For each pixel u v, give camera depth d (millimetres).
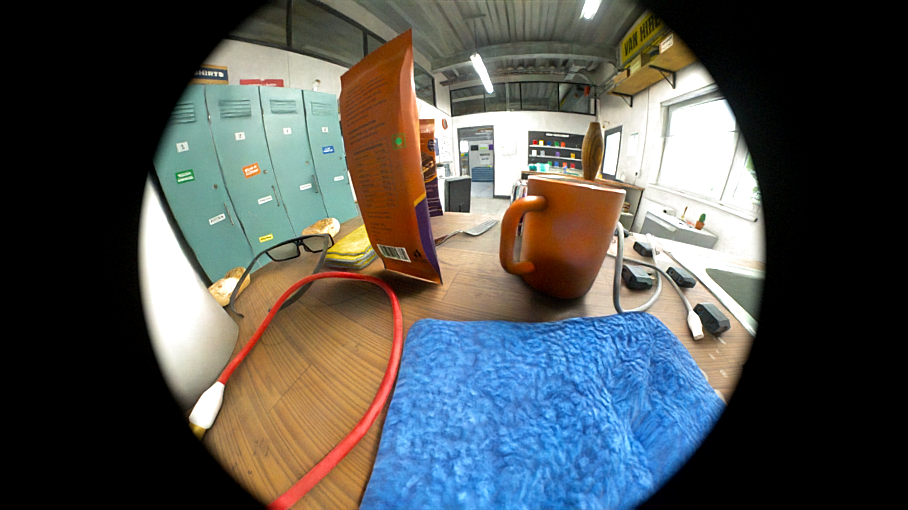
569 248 98
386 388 70
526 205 95
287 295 122
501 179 4424
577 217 87
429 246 130
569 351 70
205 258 370
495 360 74
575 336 77
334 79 1078
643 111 1151
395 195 104
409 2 888
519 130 3558
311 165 902
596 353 64
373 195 112
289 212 831
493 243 219
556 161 3579
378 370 83
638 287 108
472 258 190
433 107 3043
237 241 536
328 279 169
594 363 60
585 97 2788
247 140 460
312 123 798
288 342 92
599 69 1810
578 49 1426
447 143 3994
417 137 92
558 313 110
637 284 108
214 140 298
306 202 937
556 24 1090
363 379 77
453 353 80
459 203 1591
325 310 127
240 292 138
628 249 176
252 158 522
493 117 3610
